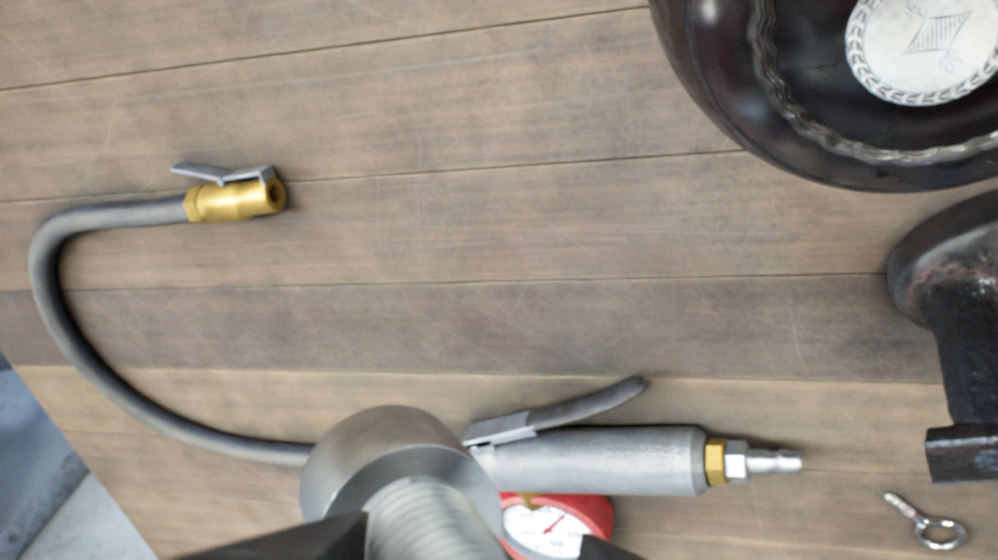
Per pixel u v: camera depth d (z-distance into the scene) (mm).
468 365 440
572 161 350
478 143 356
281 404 502
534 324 410
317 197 397
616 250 371
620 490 420
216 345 484
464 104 346
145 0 355
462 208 379
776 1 177
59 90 398
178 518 619
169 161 407
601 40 315
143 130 399
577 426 447
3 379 1294
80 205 435
